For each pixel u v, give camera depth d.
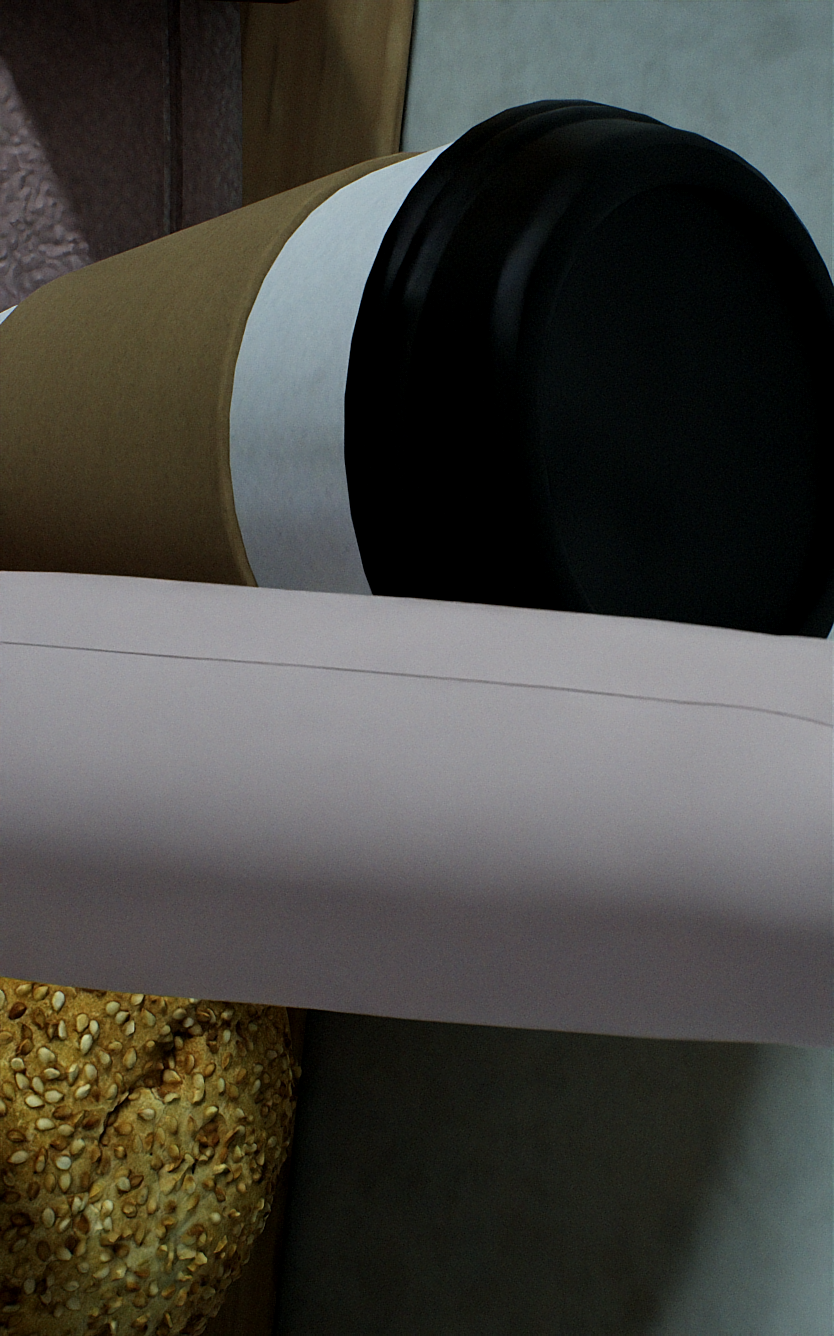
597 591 0.198
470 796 0.119
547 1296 0.286
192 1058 0.258
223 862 0.133
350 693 0.128
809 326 0.223
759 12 0.285
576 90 0.307
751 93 0.285
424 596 0.195
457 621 0.129
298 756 0.128
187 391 0.215
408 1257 0.305
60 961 0.157
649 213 0.204
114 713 0.141
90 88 0.286
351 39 0.320
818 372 0.224
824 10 0.278
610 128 0.203
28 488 0.241
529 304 0.189
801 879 0.106
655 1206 0.275
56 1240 0.245
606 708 0.116
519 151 0.200
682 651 0.117
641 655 0.118
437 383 0.190
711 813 0.109
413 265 0.194
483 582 0.192
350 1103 0.316
